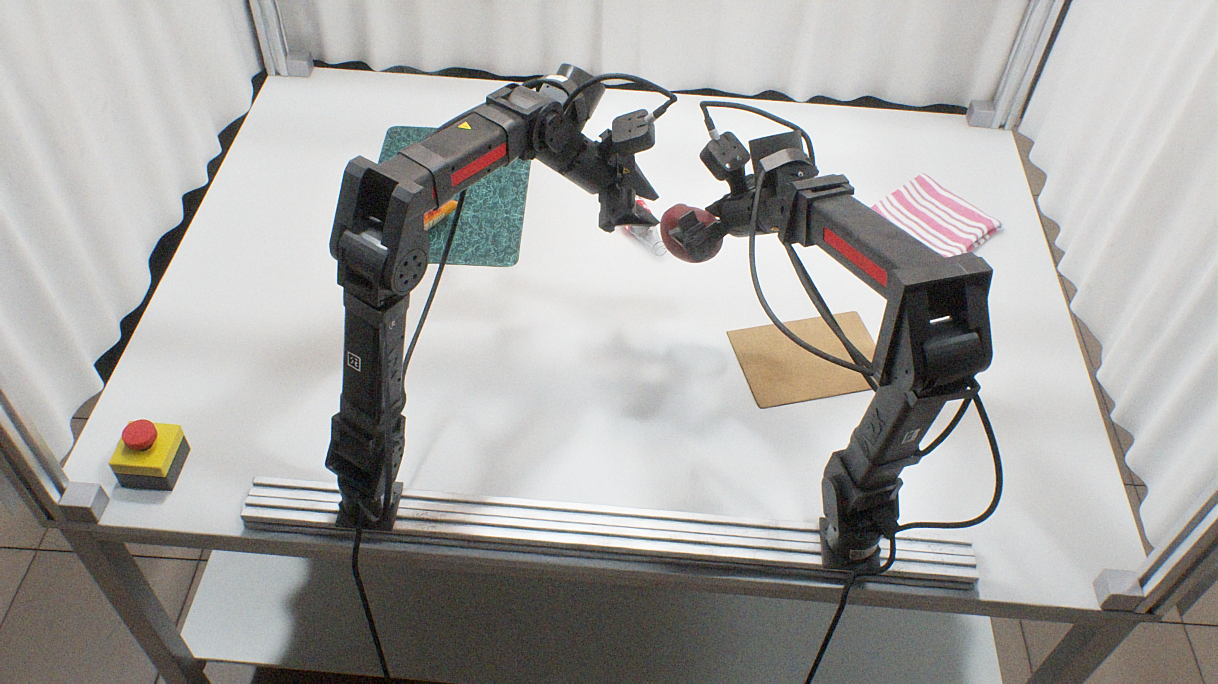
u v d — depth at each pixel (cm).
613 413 141.0
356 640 170.4
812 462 136.7
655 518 126.9
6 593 198.7
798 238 112.4
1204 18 127.0
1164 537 117.6
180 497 129.6
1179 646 199.8
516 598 176.5
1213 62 123.9
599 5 183.1
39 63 122.8
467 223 165.9
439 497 127.4
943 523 112.1
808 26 181.2
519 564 126.0
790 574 125.3
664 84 191.5
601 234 165.4
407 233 99.2
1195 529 111.4
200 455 134.0
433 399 141.6
